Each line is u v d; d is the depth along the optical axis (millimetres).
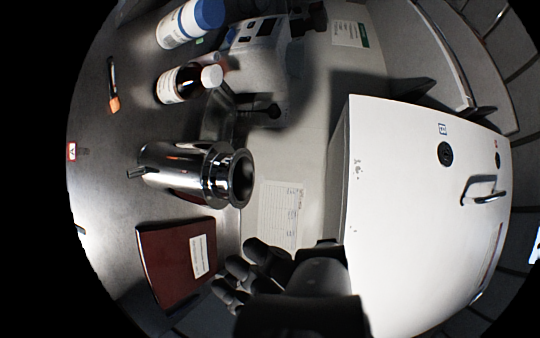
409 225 136
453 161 147
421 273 122
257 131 445
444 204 138
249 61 278
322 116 451
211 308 709
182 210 224
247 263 79
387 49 448
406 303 113
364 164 148
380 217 139
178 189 115
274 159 429
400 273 125
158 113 160
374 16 502
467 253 120
